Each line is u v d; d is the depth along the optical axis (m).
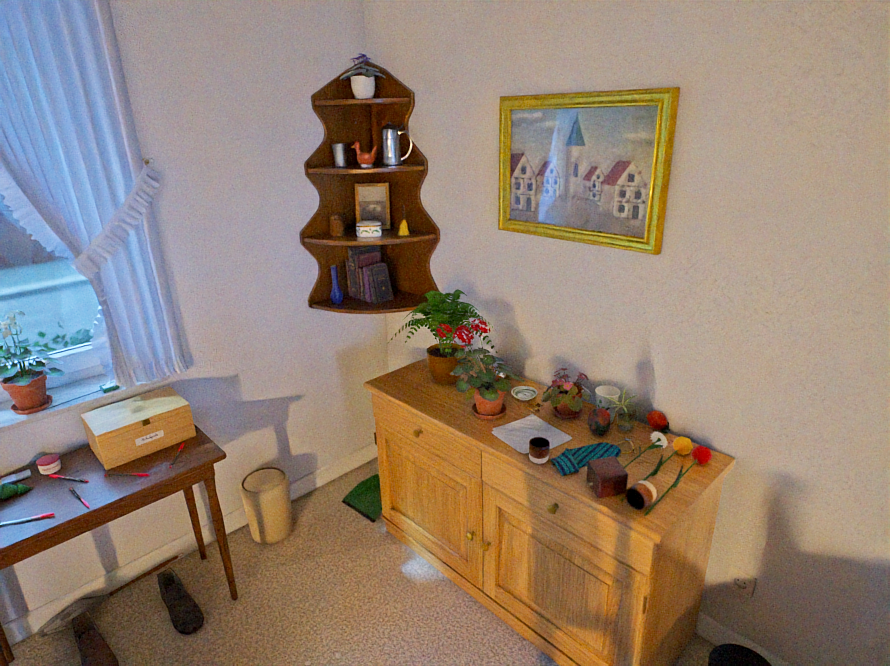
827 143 1.327
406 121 2.329
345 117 2.401
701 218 1.586
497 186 2.092
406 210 2.482
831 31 1.265
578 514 1.596
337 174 2.443
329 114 2.346
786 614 1.726
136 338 2.014
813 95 1.321
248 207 2.225
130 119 1.832
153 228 1.963
